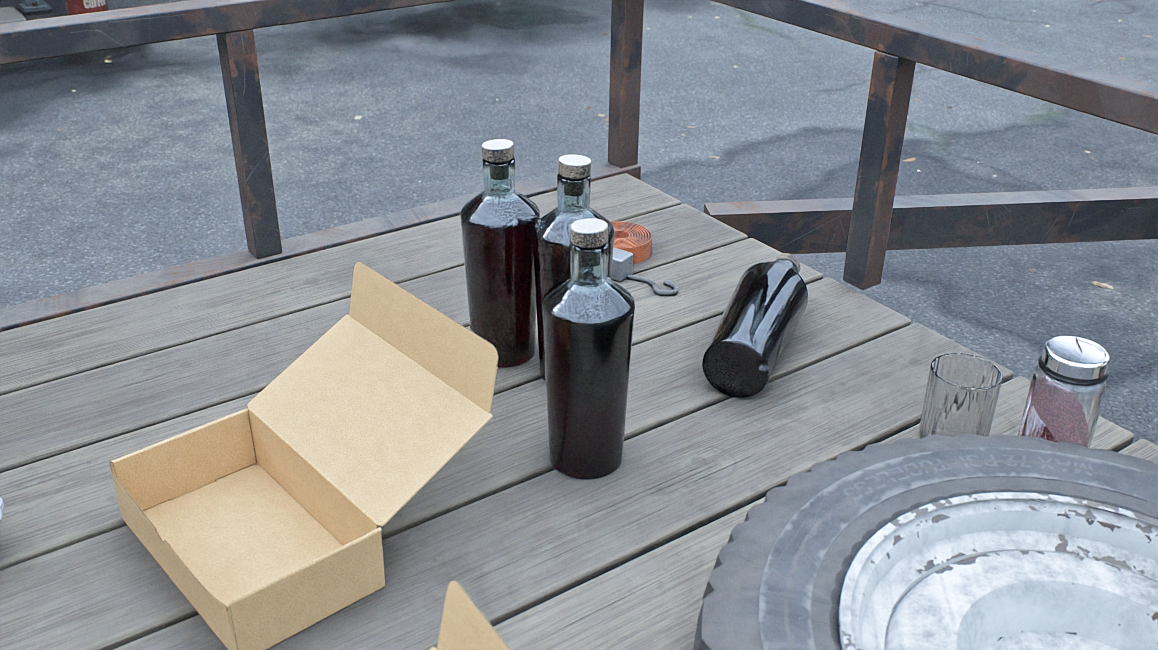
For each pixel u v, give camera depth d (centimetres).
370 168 303.5
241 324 132.3
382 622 89.6
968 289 244.0
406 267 145.9
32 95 356.0
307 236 153.5
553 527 100.2
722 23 445.7
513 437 112.4
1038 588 80.1
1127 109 105.8
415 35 424.8
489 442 111.6
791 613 74.0
